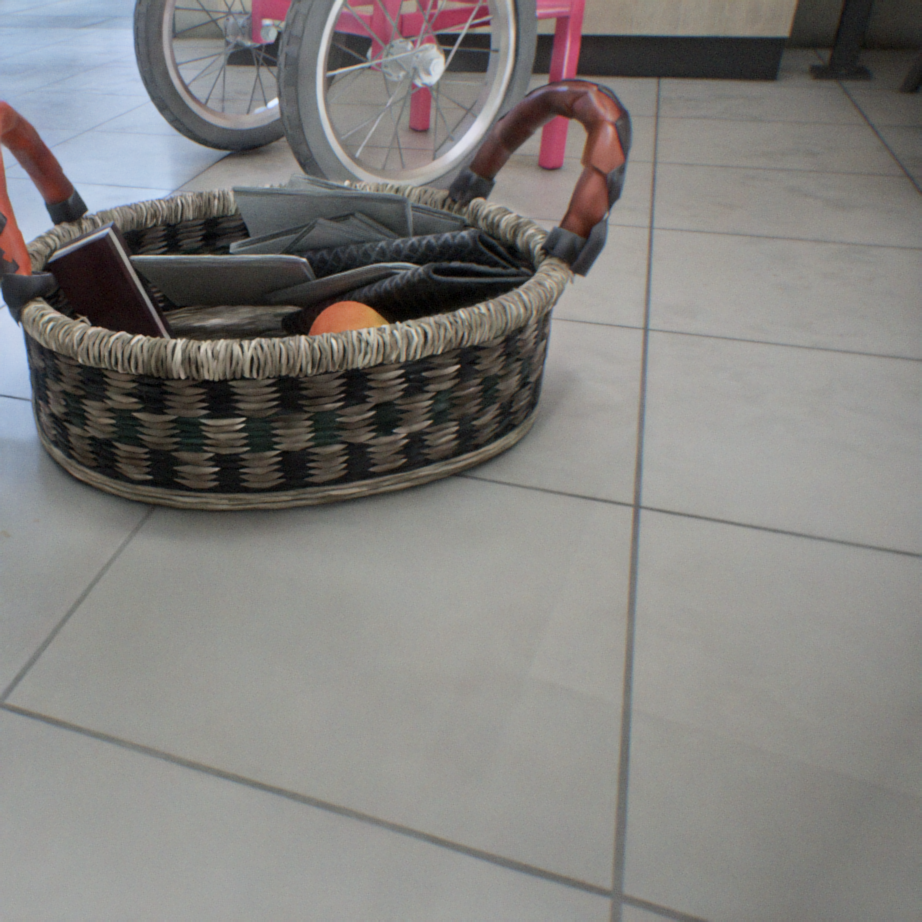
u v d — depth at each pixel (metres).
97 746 0.482
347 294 0.755
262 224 0.806
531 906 0.398
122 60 2.345
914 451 0.685
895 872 0.404
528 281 0.671
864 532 0.606
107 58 2.382
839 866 0.408
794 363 0.810
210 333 0.894
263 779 0.460
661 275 0.993
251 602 0.572
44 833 0.439
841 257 1.016
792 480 0.660
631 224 1.136
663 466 0.682
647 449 0.702
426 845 0.425
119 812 0.447
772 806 0.435
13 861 0.427
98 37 2.716
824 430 0.715
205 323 0.912
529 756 0.465
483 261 0.719
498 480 0.675
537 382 0.711
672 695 0.495
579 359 0.834
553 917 0.393
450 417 0.651
